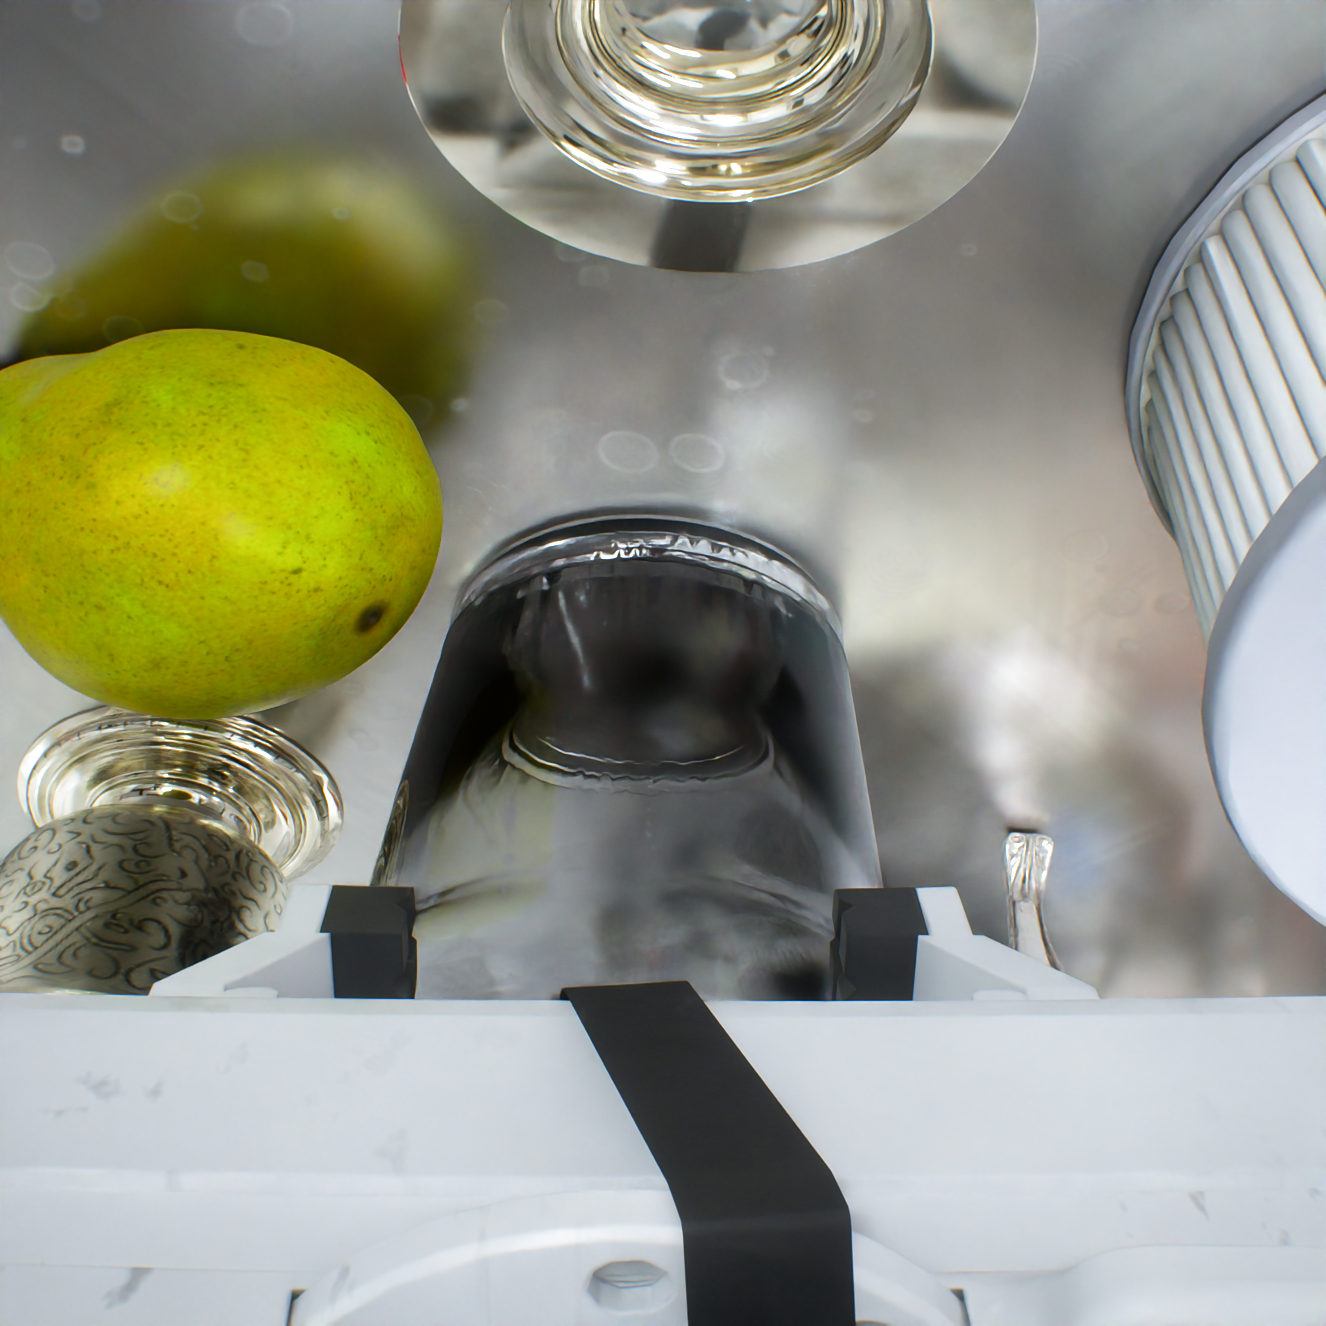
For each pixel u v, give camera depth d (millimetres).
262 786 420
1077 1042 222
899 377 356
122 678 319
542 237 339
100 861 379
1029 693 405
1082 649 397
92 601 309
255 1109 207
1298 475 272
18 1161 197
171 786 417
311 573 313
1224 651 276
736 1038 222
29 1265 181
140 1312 175
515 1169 198
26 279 347
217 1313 175
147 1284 179
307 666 325
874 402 360
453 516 380
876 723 412
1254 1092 212
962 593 388
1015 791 424
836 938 284
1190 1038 223
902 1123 207
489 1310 171
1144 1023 226
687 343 353
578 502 377
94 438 307
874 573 386
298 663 323
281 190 334
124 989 349
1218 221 327
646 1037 214
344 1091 211
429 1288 170
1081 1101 211
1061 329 348
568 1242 168
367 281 346
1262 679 277
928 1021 226
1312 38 310
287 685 328
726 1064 205
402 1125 205
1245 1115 208
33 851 387
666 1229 168
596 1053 219
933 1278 178
